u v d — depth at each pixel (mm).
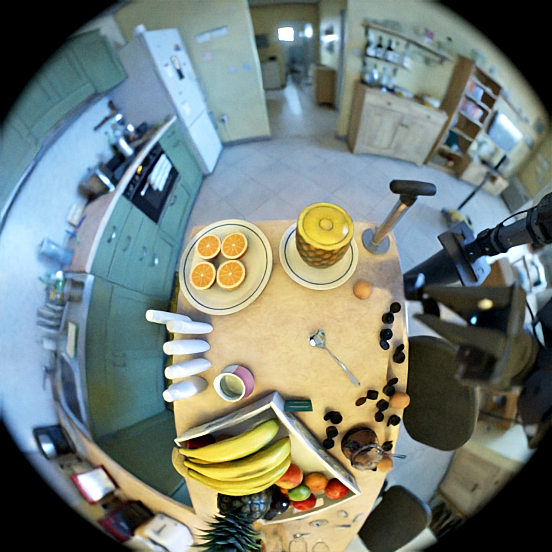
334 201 1557
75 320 509
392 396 286
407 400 249
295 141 1953
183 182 1428
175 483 305
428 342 289
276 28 1363
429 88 757
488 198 1423
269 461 187
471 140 915
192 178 1581
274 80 2776
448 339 116
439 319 116
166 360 1220
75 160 560
